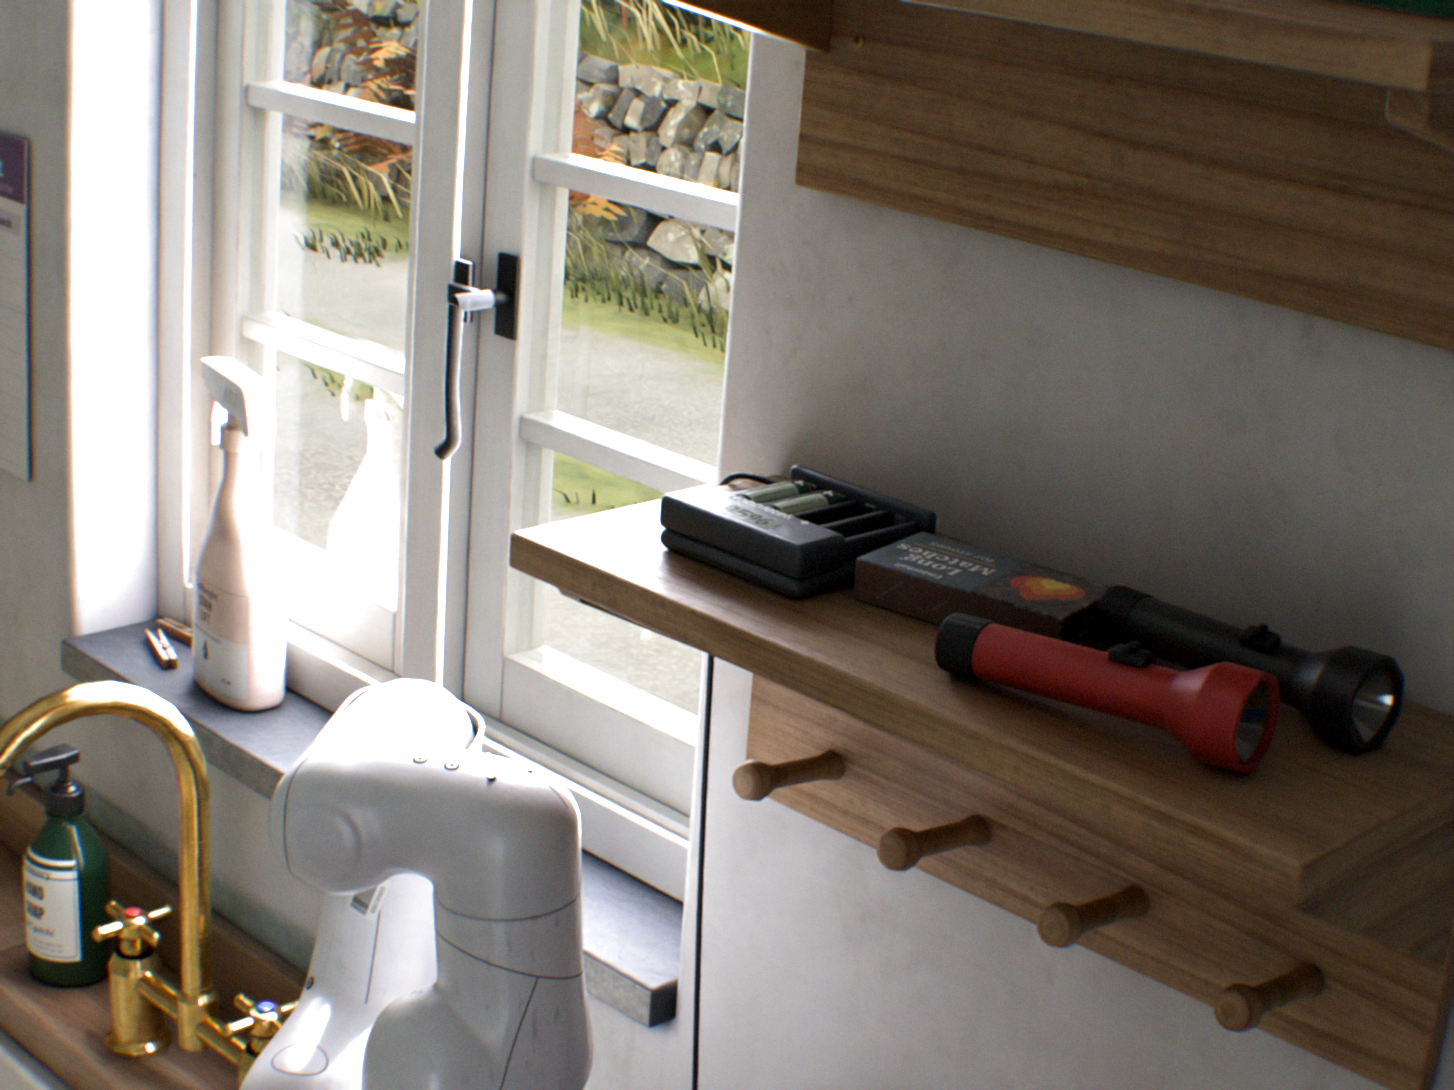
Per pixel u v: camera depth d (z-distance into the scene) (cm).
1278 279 107.2
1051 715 103.0
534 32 159.3
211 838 187.5
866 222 126.8
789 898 140.7
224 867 186.9
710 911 146.0
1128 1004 123.7
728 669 140.8
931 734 102.8
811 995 140.9
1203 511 114.8
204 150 188.8
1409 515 106.8
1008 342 121.5
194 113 187.0
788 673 108.4
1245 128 107.0
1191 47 87.2
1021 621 109.9
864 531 120.8
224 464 182.7
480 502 172.4
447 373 163.6
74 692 157.0
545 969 121.3
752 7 118.8
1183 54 108.6
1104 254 113.9
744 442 136.4
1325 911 95.9
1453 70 81.7
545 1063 122.8
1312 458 109.9
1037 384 120.7
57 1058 181.6
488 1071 121.3
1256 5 86.7
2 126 192.0
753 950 143.8
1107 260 113.9
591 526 122.8
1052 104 114.4
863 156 123.6
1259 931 114.5
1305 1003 113.3
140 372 195.6
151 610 203.3
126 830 197.6
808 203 129.5
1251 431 112.0
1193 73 108.4
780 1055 143.8
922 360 125.8
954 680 106.1
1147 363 115.6
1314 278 105.9
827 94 124.6
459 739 130.1
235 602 182.4
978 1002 131.3
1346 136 103.3
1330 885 92.8
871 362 128.4
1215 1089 120.5
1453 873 105.0
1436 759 101.5
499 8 161.3
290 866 121.6
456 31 161.2
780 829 140.2
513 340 166.0
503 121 163.1
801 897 139.9
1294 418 110.2
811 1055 141.9
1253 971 115.2
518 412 168.2
